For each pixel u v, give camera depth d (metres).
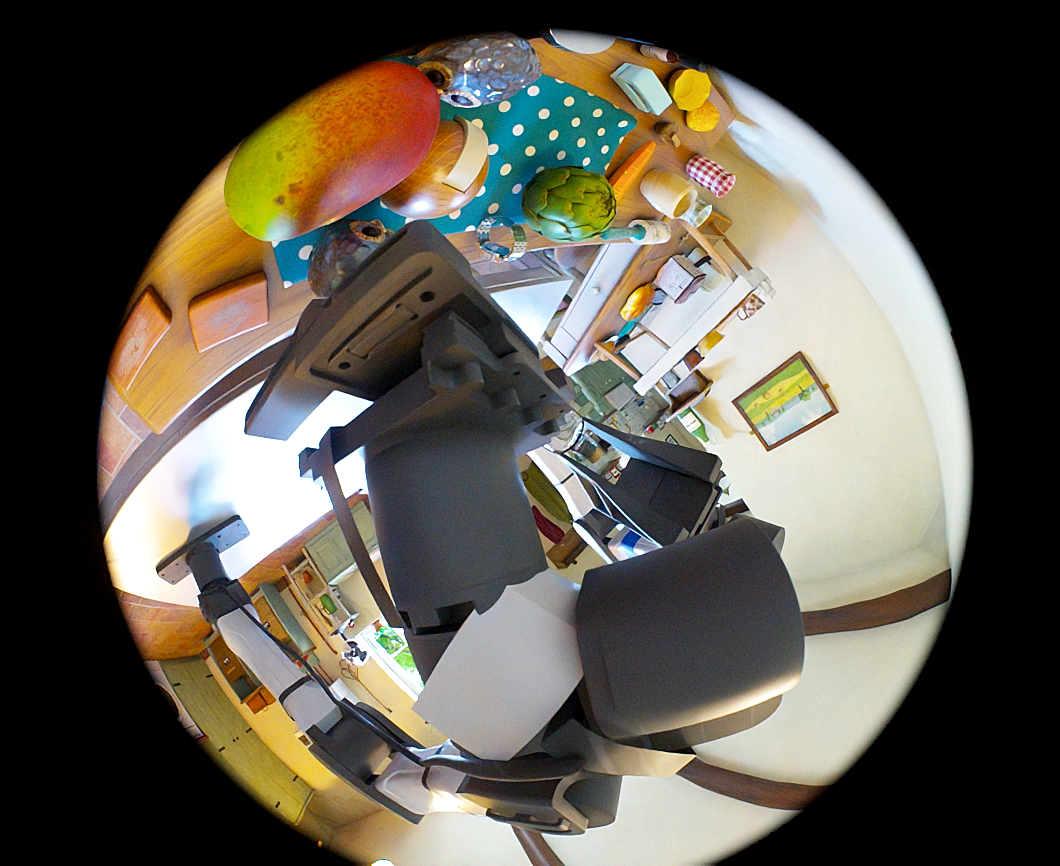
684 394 1.471
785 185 0.419
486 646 0.069
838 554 1.115
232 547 0.322
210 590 0.219
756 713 0.053
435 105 0.064
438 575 0.074
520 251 0.259
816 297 0.705
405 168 0.090
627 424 4.078
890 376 0.567
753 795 0.403
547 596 0.080
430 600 0.073
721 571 0.058
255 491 0.306
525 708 0.062
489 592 0.076
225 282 0.107
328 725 0.176
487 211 0.244
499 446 0.096
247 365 0.210
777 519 1.400
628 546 0.466
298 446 0.331
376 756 0.163
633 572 0.073
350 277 0.059
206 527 0.242
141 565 0.117
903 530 0.684
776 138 0.161
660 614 0.058
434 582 0.074
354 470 0.091
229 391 0.193
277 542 0.447
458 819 1.164
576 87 0.117
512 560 0.082
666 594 0.061
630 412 4.537
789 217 0.577
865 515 0.901
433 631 0.076
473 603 0.074
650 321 1.319
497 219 0.238
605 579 0.075
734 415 1.325
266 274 0.136
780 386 1.050
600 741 0.051
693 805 0.609
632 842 0.536
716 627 0.050
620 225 0.420
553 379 0.138
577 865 0.469
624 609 0.063
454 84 0.059
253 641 0.200
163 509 0.151
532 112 0.140
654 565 0.071
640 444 0.231
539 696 0.062
